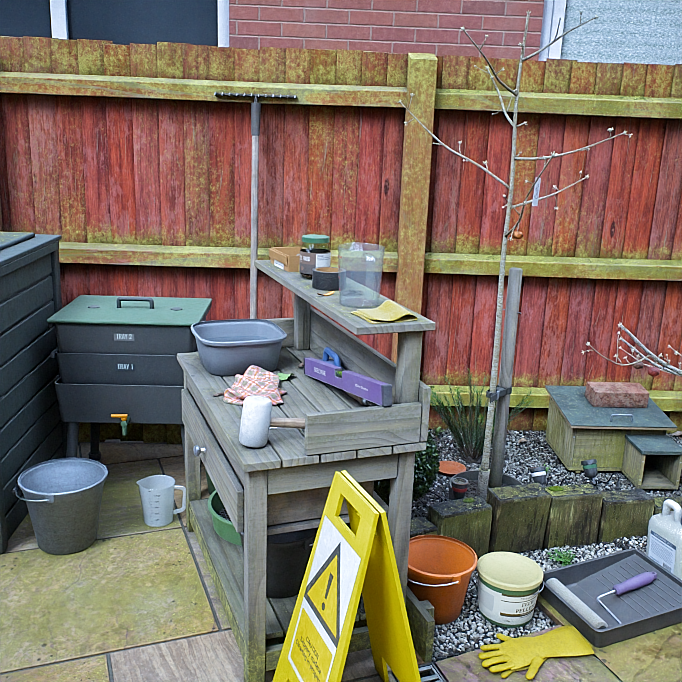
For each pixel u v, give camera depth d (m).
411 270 3.103
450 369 3.326
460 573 2.111
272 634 1.955
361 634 2.000
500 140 3.083
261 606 1.866
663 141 3.113
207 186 3.095
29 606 2.223
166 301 2.985
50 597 2.268
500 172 3.117
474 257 3.171
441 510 2.435
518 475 2.955
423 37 4.161
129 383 2.749
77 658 2.022
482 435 3.025
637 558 2.388
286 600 2.088
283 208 3.130
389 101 2.979
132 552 2.518
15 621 2.153
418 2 4.114
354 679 1.979
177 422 2.786
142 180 3.074
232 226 3.141
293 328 2.639
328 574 1.719
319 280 2.112
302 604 1.814
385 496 2.534
